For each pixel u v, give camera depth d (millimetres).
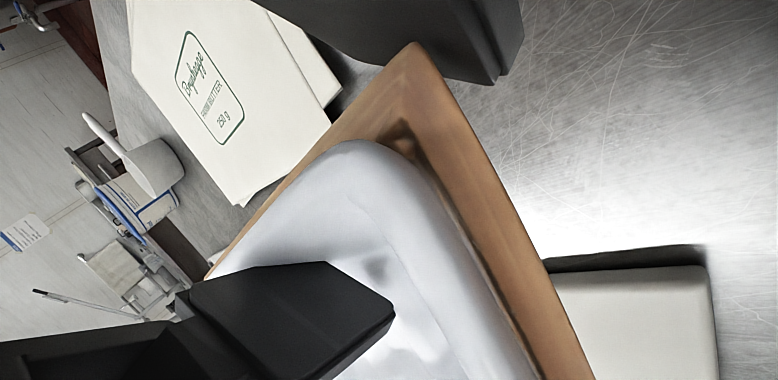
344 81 172
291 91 192
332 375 52
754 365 123
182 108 304
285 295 61
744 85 77
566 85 107
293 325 53
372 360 98
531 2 97
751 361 123
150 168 412
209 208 508
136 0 225
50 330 2249
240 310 53
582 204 133
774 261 97
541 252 164
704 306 111
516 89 119
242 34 183
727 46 75
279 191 64
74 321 2339
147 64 287
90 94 2392
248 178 319
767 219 92
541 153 130
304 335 52
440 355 76
